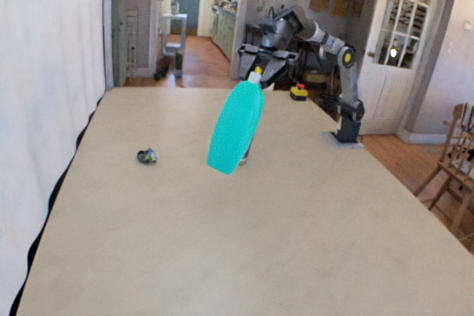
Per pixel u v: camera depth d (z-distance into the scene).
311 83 4.593
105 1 1.115
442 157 1.514
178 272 0.525
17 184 0.460
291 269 0.564
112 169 0.779
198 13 7.395
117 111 1.112
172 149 0.915
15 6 0.426
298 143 1.060
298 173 0.884
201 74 4.374
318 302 0.498
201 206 0.701
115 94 1.269
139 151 0.839
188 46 6.251
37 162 0.573
